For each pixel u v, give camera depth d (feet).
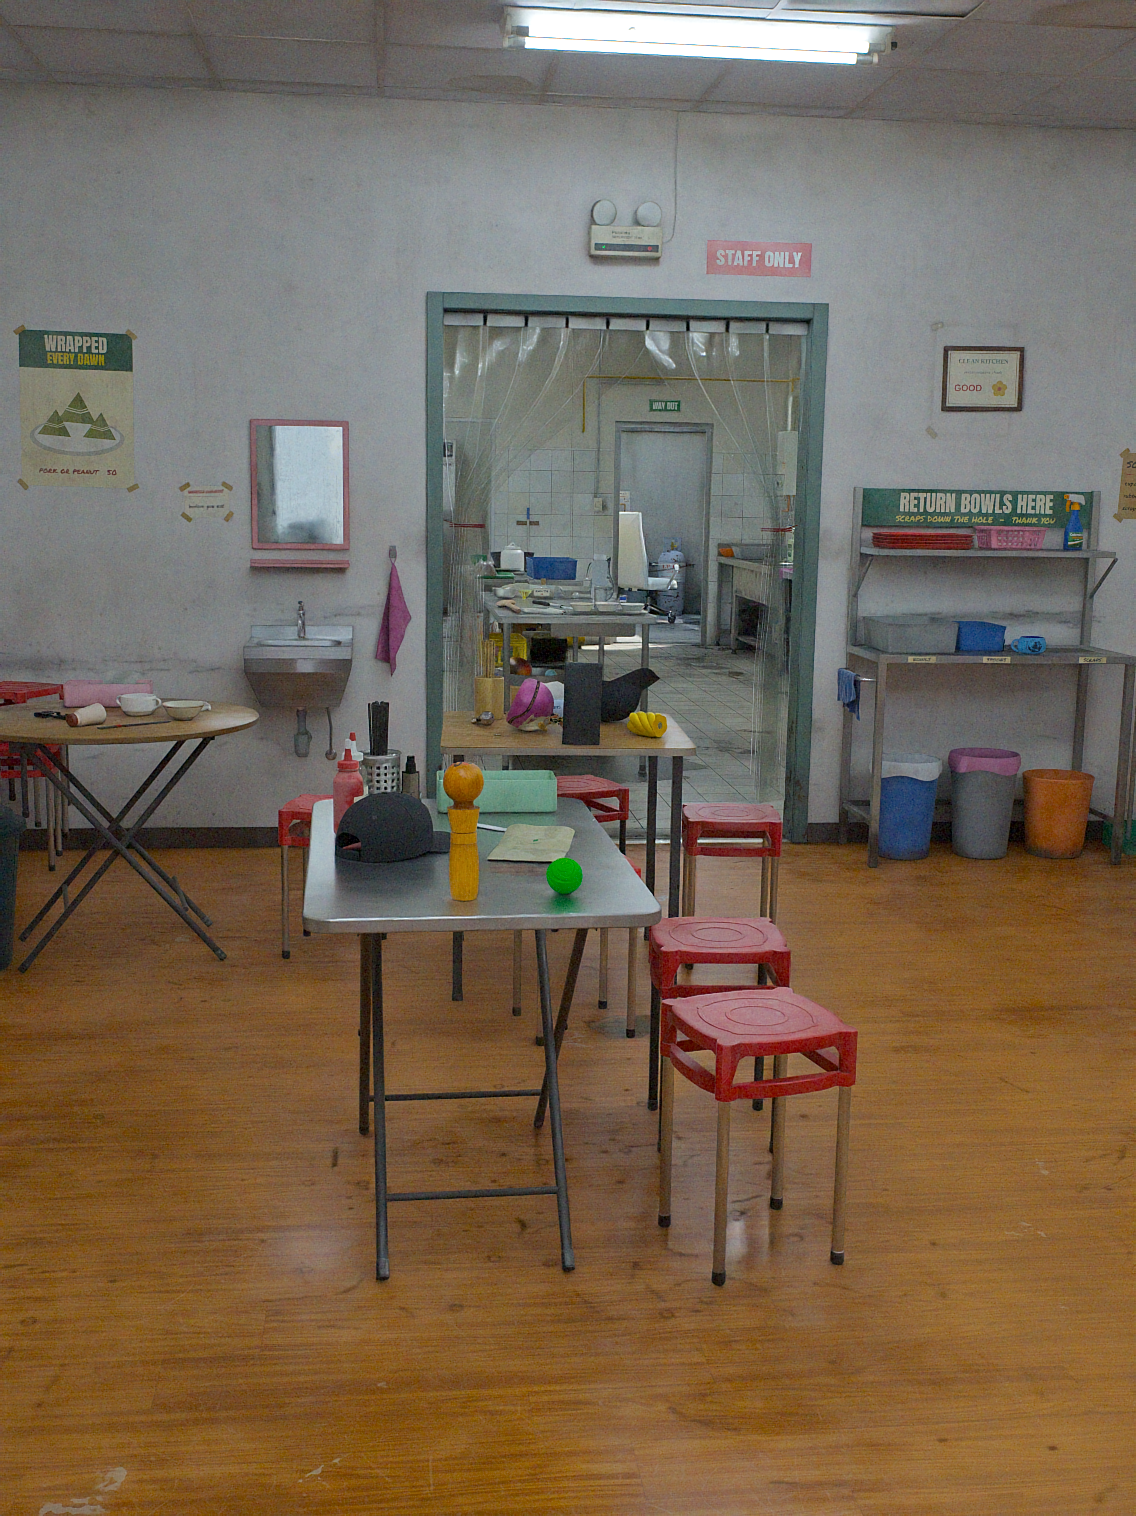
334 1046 13.994
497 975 16.096
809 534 21.647
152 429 20.497
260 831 21.503
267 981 15.780
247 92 19.946
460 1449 8.182
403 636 21.132
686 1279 9.978
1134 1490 7.937
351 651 20.379
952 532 21.913
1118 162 21.320
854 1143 12.100
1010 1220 10.862
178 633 20.965
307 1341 9.185
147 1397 8.599
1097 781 22.763
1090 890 19.956
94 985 15.566
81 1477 7.901
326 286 20.444
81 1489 7.807
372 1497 7.783
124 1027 14.389
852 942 17.484
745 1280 9.978
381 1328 9.340
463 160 20.374
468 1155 11.768
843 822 22.286
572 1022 14.724
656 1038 12.565
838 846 22.187
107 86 19.754
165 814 21.344
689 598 62.488
